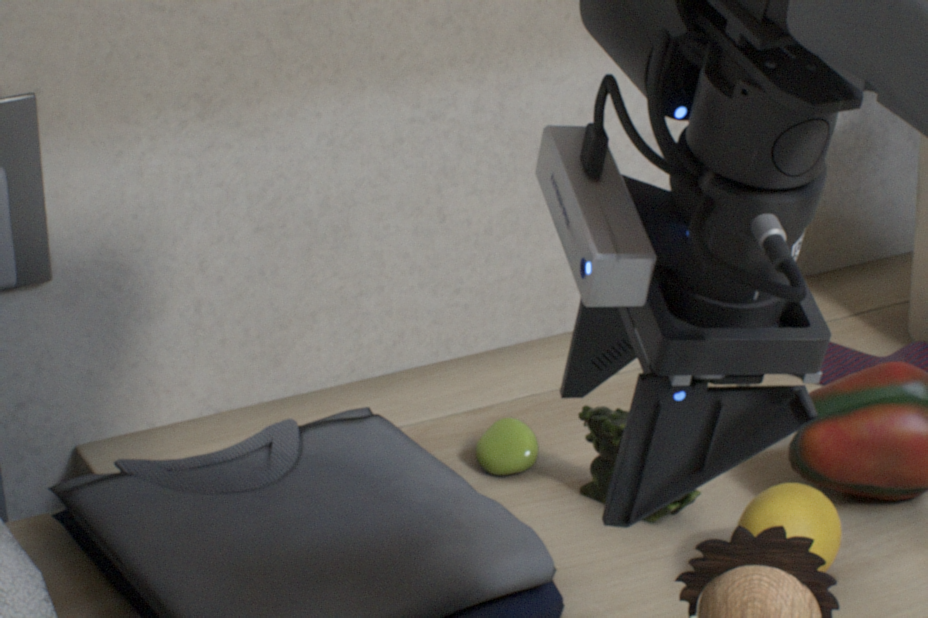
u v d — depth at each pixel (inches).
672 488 33.61
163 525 41.74
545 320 53.72
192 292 48.53
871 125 56.88
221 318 49.14
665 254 32.07
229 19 46.66
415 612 38.24
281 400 50.43
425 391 50.79
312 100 48.37
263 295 49.48
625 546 43.39
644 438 32.84
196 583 39.07
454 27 49.53
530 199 52.24
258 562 40.40
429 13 49.08
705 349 31.44
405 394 50.64
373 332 51.32
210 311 48.93
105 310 47.59
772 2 29.11
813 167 30.97
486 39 50.07
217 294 48.87
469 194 51.32
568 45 51.25
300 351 50.49
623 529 44.08
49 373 47.43
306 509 42.68
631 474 33.30
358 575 39.79
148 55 46.00
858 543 43.23
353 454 44.98
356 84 48.78
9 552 34.11
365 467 44.30
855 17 26.99
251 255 48.96
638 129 53.12
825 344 31.87
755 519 40.48
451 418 49.34
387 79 49.14
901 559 42.54
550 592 40.29
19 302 46.47
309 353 50.63
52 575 42.53
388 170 49.98
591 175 31.85
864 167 57.27
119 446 48.18
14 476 47.86
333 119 48.80
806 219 31.53
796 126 30.20
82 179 46.23
